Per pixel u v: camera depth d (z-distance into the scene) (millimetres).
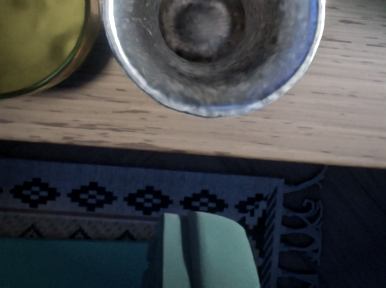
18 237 913
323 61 318
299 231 955
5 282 897
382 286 968
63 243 909
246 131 312
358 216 974
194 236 72
